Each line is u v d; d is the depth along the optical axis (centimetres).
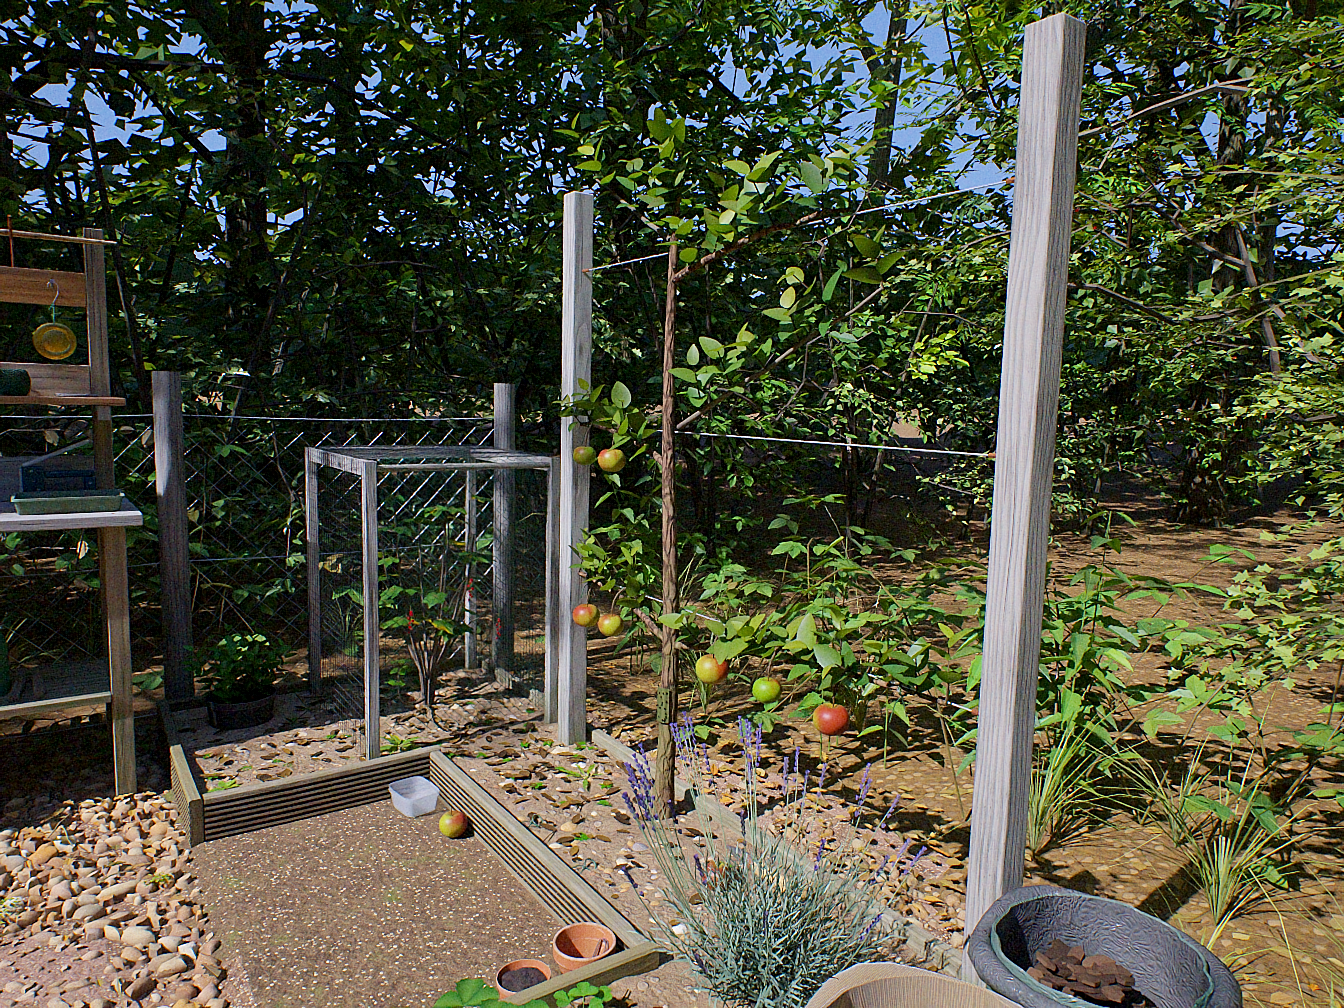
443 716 266.9
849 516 550.9
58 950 163.5
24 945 165.2
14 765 244.5
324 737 246.4
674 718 202.1
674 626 190.1
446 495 416.8
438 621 263.0
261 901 180.7
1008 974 106.2
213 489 362.9
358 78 698.4
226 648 246.7
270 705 258.3
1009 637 129.4
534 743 248.1
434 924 174.4
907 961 154.1
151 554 363.5
